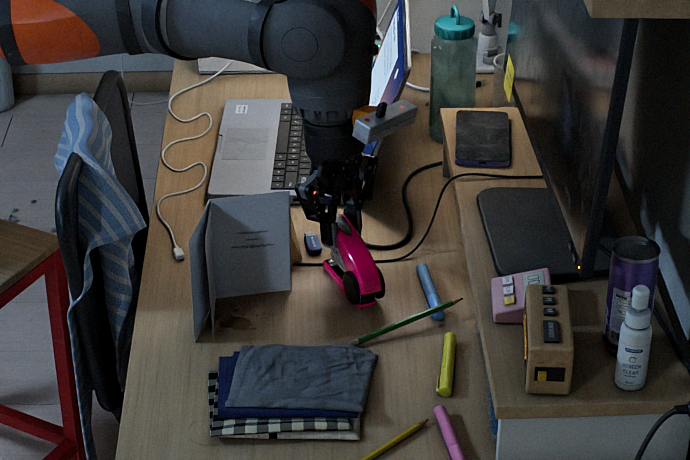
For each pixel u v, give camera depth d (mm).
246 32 1848
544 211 1976
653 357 1718
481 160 2105
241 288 2015
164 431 1772
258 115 2440
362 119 1875
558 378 1641
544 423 1660
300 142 2359
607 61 1575
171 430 1774
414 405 1817
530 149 2152
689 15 1237
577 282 1854
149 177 3819
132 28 1922
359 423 1780
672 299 1830
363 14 1863
